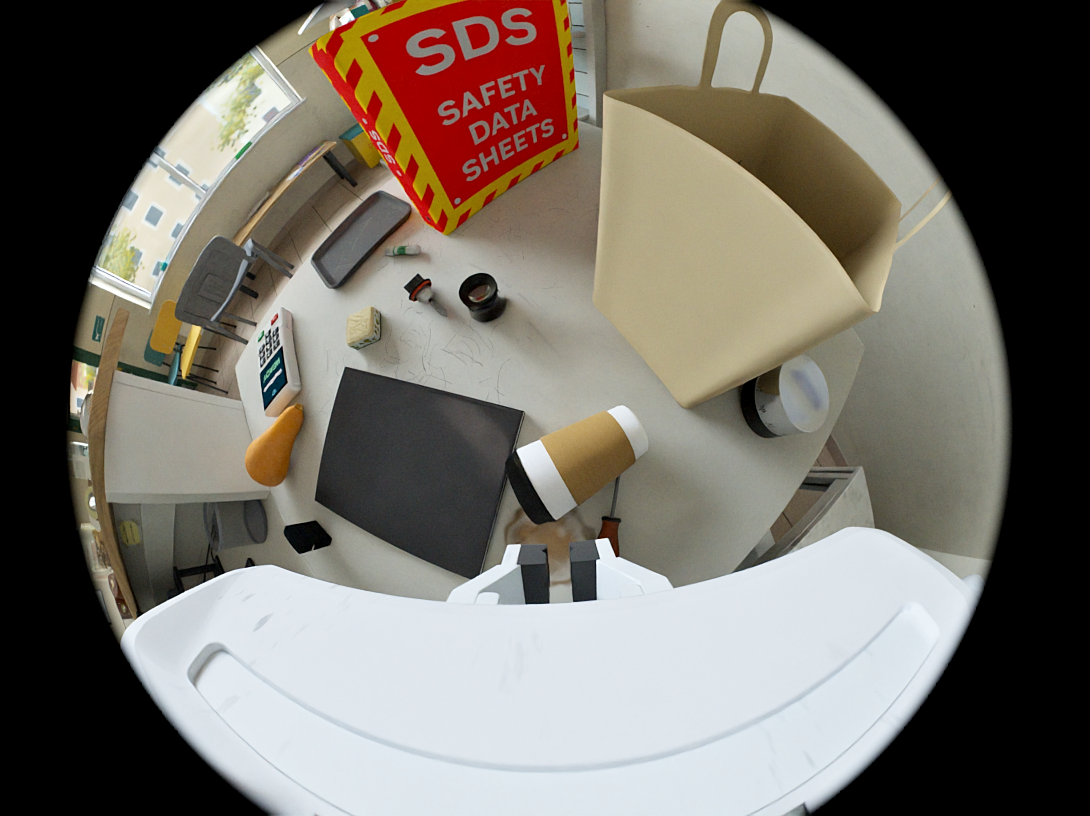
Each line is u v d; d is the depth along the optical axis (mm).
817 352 241
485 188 285
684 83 299
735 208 75
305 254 1371
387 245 326
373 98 102
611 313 257
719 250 100
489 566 263
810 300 72
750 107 83
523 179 312
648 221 126
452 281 302
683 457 253
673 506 249
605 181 123
